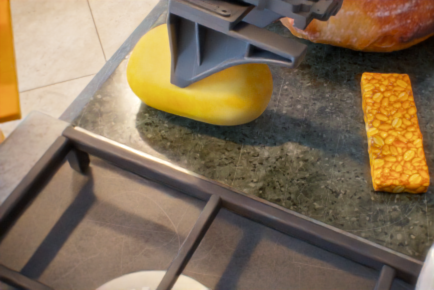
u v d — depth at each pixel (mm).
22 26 1928
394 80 552
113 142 509
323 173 504
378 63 585
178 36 463
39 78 1792
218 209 446
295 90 561
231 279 453
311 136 528
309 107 548
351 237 427
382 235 470
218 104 488
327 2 449
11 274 403
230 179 498
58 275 451
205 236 474
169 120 535
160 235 474
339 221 476
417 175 488
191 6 425
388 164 493
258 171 504
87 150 477
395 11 547
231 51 453
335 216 479
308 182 498
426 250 462
